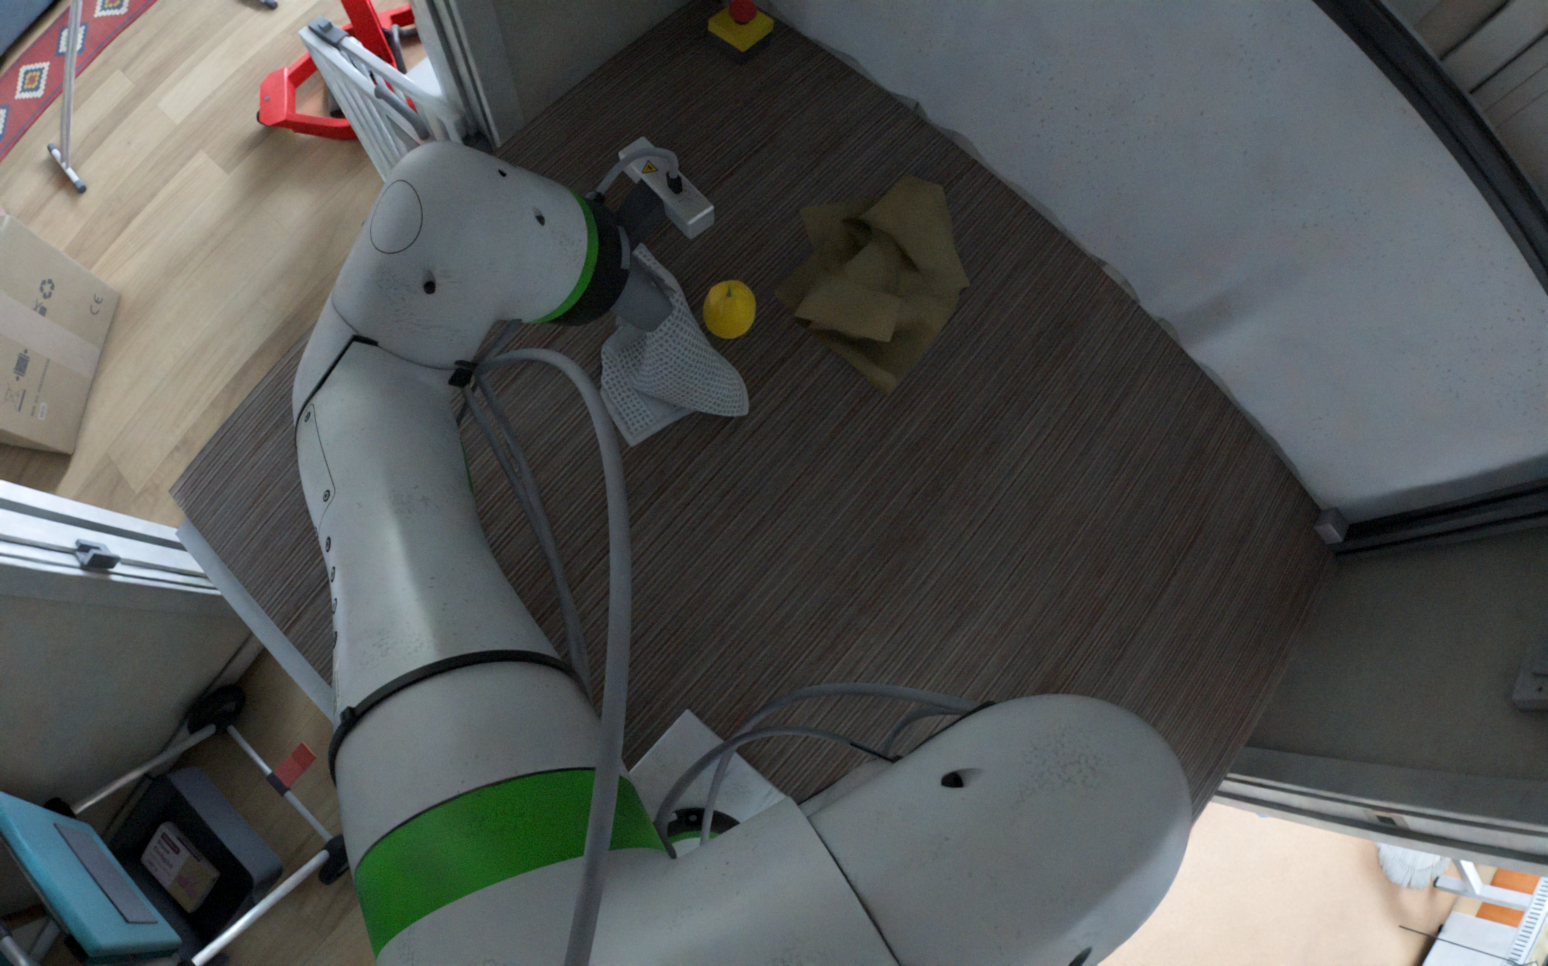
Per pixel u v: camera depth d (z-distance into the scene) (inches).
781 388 34.65
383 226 14.94
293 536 33.17
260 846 54.39
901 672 32.93
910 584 33.50
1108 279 36.09
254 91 73.55
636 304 22.89
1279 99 20.87
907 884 7.82
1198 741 32.67
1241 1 18.76
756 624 33.10
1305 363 29.42
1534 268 14.11
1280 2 17.42
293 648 32.55
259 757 60.00
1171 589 33.75
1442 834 22.19
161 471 66.72
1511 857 17.61
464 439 33.99
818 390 34.68
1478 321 19.14
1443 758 23.87
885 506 33.98
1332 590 40.61
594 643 32.83
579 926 6.98
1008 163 35.69
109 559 37.49
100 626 40.86
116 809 57.75
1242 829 63.84
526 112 42.33
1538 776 17.50
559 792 9.73
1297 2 16.85
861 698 32.73
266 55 74.42
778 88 37.20
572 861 8.99
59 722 42.14
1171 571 33.88
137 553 42.67
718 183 36.17
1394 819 25.23
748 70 37.35
